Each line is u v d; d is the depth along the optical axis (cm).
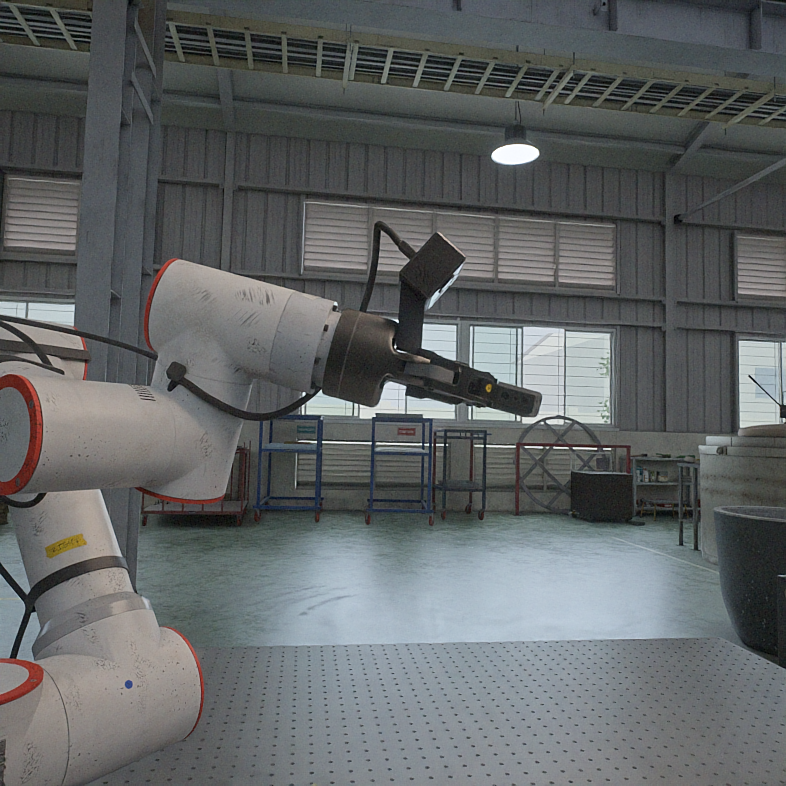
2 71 943.8
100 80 390.9
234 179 1059.8
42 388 41.1
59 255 999.9
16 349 72.9
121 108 394.9
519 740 91.1
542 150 1121.4
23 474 39.9
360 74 591.8
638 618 453.7
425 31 444.4
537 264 1126.4
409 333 51.6
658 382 1153.0
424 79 598.9
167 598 473.8
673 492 1126.0
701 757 87.6
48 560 64.3
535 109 1033.2
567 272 1133.2
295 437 1031.8
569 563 646.7
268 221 1064.0
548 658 125.3
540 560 658.4
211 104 983.9
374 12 425.7
